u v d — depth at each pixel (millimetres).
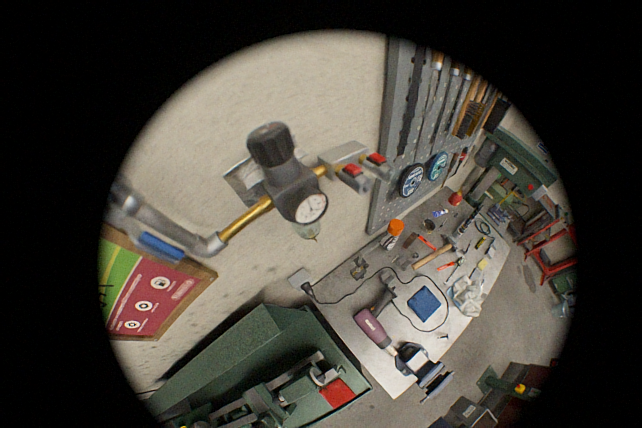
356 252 797
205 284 242
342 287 716
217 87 67
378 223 582
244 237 266
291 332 737
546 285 1250
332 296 706
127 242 86
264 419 404
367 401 1181
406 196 439
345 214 443
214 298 325
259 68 72
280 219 297
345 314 673
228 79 66
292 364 680
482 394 995
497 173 650
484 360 1144
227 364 304
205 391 617
